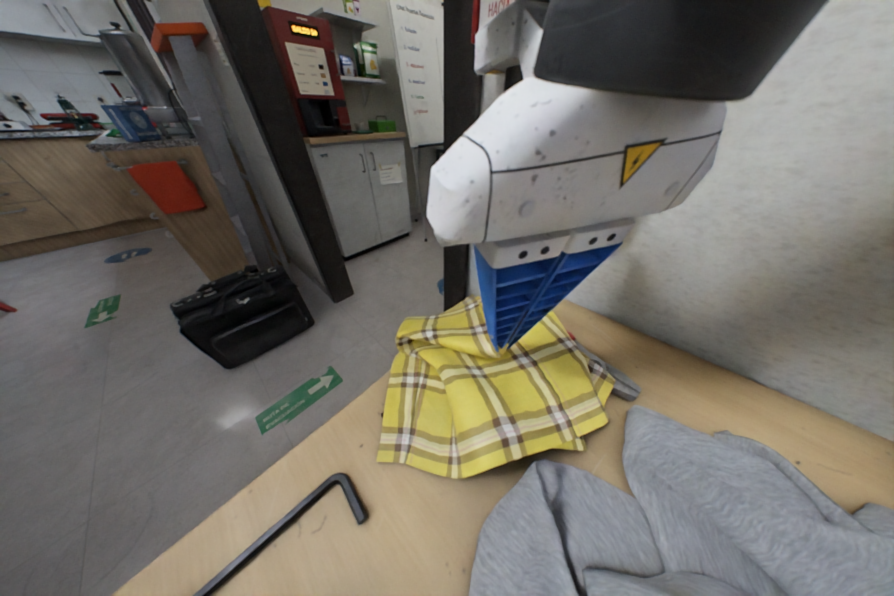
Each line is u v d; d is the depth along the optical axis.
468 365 0.205
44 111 2.029
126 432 0.908
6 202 1.810
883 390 0.195
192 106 1.135
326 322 1.384
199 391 1.041
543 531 0.132
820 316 0.199
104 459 0.837
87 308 1.483
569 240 0.109
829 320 0.197
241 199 1.125
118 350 1.221
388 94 1.882
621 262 0.284
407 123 1.726
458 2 0.262
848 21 0.140
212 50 0.918
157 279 1.741
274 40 1.148
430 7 1.583
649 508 0.149
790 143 0.172
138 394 1.030
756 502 0.132
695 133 0.078
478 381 0.185
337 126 1.503
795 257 0.194
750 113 0.177
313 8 1.366
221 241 1.550
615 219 0.099
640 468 0.166
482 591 0.122
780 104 0.167
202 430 0.913
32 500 0.749
